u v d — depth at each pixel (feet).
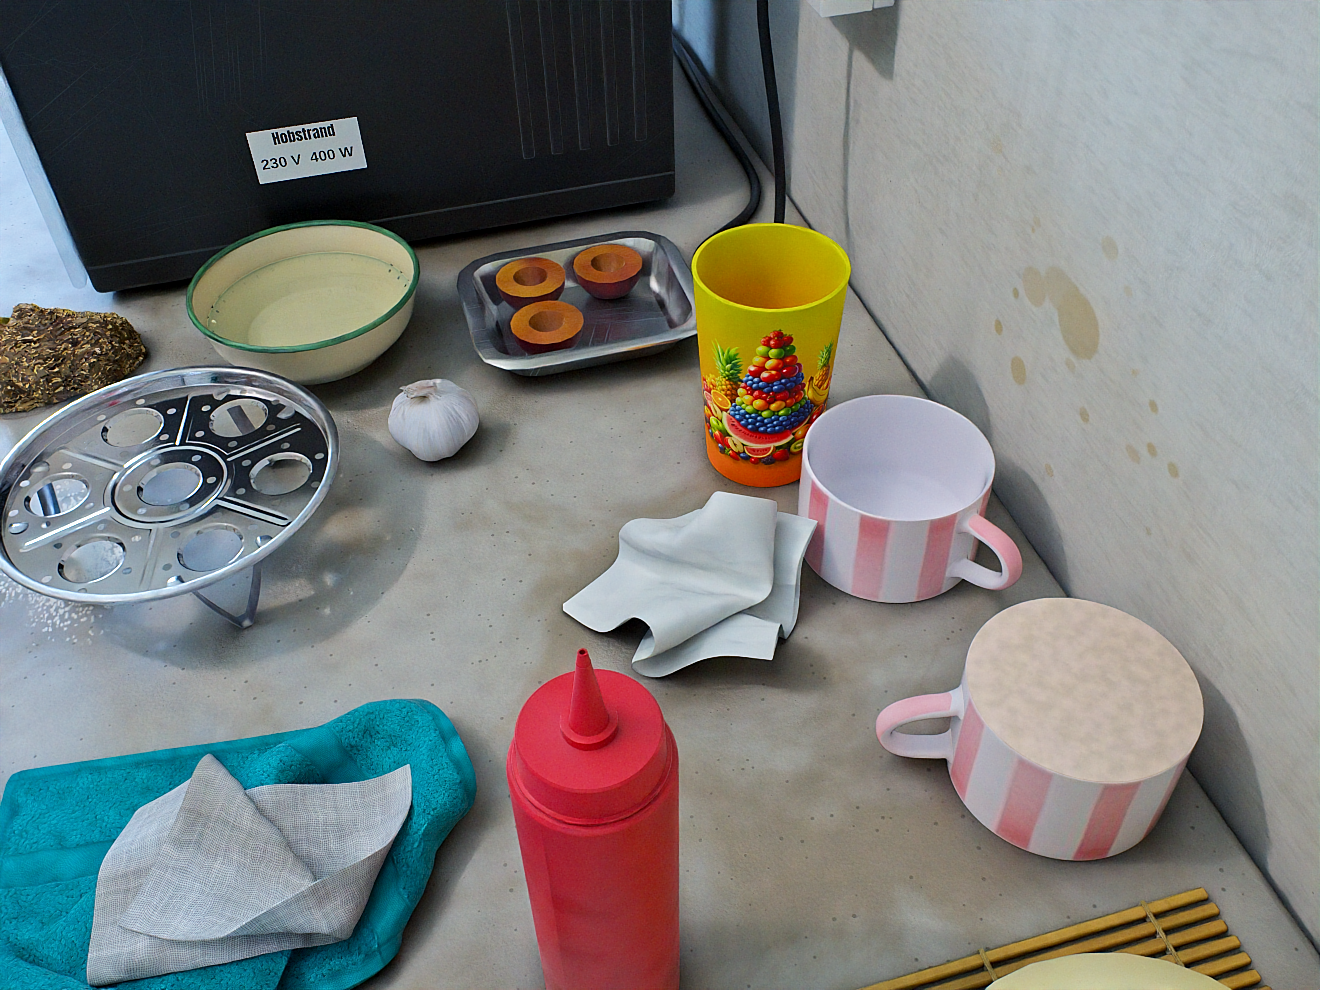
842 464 2.190
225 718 1.893
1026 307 2.033
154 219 2.608
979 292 2.186
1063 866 1.676
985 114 2.033
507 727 1.867
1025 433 2.127
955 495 2.154
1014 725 1.610
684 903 1.651
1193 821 1.721
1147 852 1.688
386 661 1.966
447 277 2.760
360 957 1.572
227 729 1.877
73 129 2.437
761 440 2.147
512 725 1.869
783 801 1.761
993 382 2.205
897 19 2.279
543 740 1.176
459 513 2.208
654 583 2.035
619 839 1.176
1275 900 1.634
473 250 2.839
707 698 1.897
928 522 1.894
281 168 2.606
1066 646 1.703
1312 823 1.589
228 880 1.594
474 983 1.579
